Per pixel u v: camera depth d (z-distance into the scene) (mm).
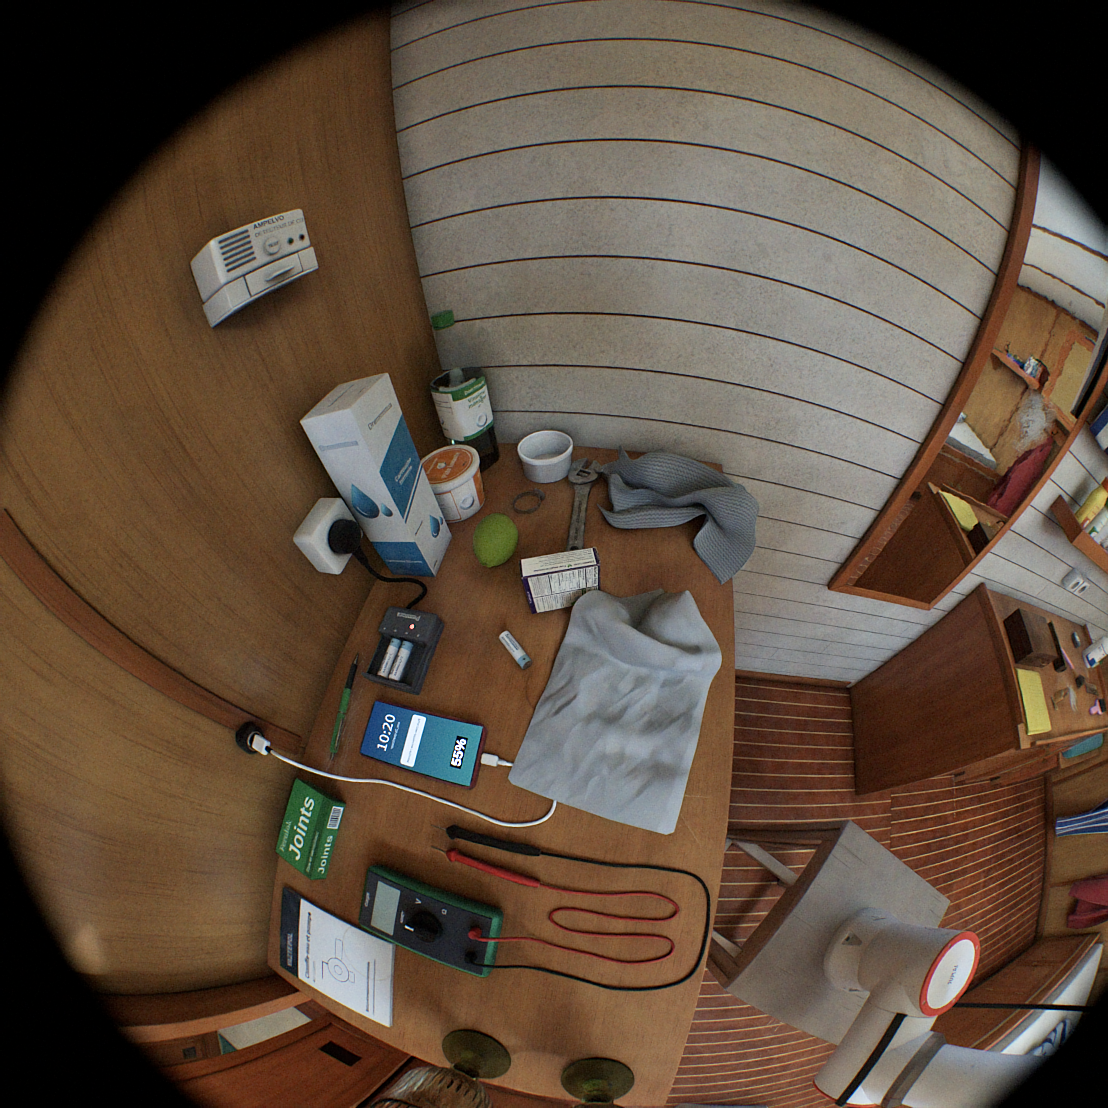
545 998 217
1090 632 542
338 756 342
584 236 315
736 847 1007
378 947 225
